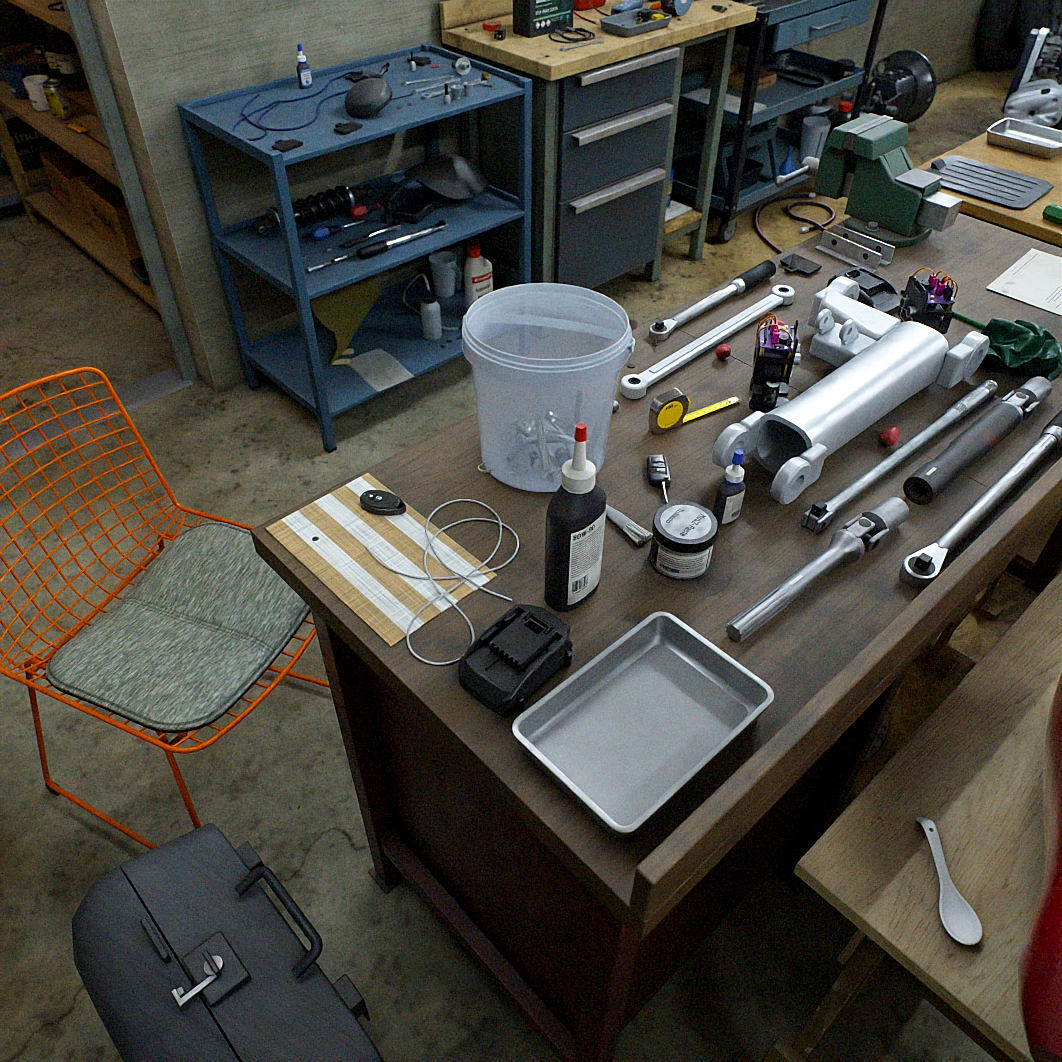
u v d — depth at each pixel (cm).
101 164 277.2
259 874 126.2
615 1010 106.9
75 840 173.1
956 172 194.5
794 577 100.5
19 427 268.0
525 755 86.7
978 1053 147.3
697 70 358.2
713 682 92.8
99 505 243.1
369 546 107.1
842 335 125.9
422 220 258.8
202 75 229.1
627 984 103.8
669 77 280.9
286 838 173.7
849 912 87.6
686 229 333.0
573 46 253.5
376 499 111.3
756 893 166.5
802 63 376.9
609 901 78.7
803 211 381.9
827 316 128.3
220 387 281.0
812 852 91.2
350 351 275.0
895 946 84.6
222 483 250.1
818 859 90.7
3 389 282.2
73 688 139.9
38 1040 147.7
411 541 107.8
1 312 316.3
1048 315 148.1
